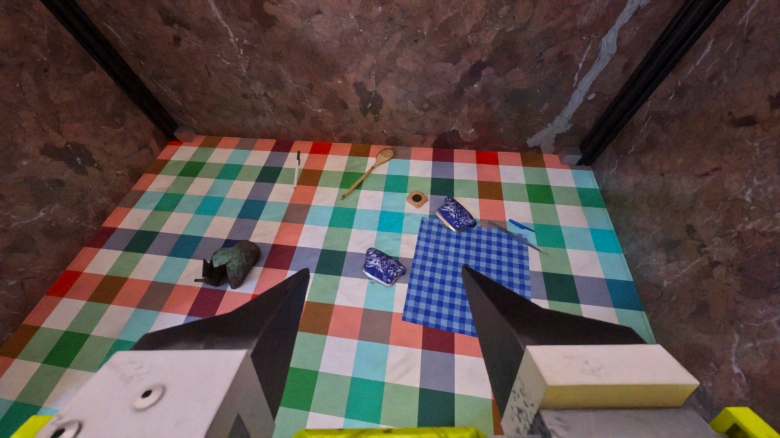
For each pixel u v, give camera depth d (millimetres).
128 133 772
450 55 591
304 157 826
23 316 593
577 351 74
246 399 75
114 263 660
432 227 666
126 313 590
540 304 554
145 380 69
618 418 68
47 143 607
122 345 554
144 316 585
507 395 88
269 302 103
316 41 605
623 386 66
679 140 495
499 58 582
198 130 892
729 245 402
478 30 544
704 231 438
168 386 67
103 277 641
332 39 597
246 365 75
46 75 596
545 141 743
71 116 644
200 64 691
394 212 697
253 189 766
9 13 536
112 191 744
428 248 635
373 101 712
